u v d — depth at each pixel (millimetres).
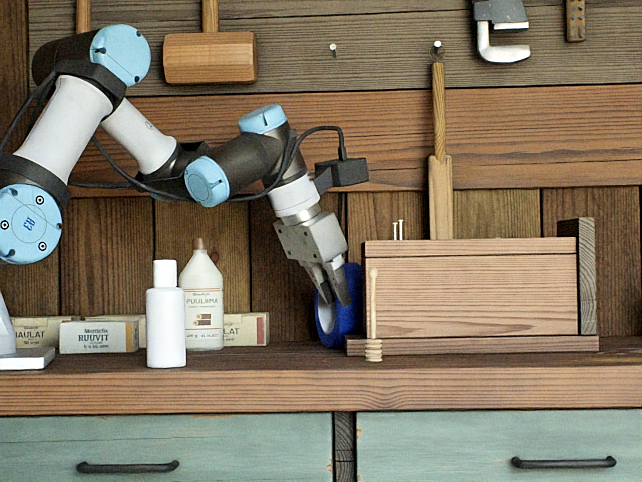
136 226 2218
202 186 1815
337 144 2179
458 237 2187
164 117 2197
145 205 2218
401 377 1579
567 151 2158
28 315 2227
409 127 2173
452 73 2170
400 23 2176
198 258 1994
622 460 1580
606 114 2155
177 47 2122
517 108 2163
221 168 1810
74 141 1687
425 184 2170
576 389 1567
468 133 2167
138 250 2218
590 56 2158
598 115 2156
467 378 1575
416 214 2192
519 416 1588
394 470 1595
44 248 1633
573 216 2177
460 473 1591
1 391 1606
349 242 2198
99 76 1690
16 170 1640
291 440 1603
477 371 1574
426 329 1807
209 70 2124
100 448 1616
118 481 1614
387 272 1808
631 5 2155
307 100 2183
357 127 2178
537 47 2163
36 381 1604
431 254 1809
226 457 1607
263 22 2189
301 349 1971
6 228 1604
